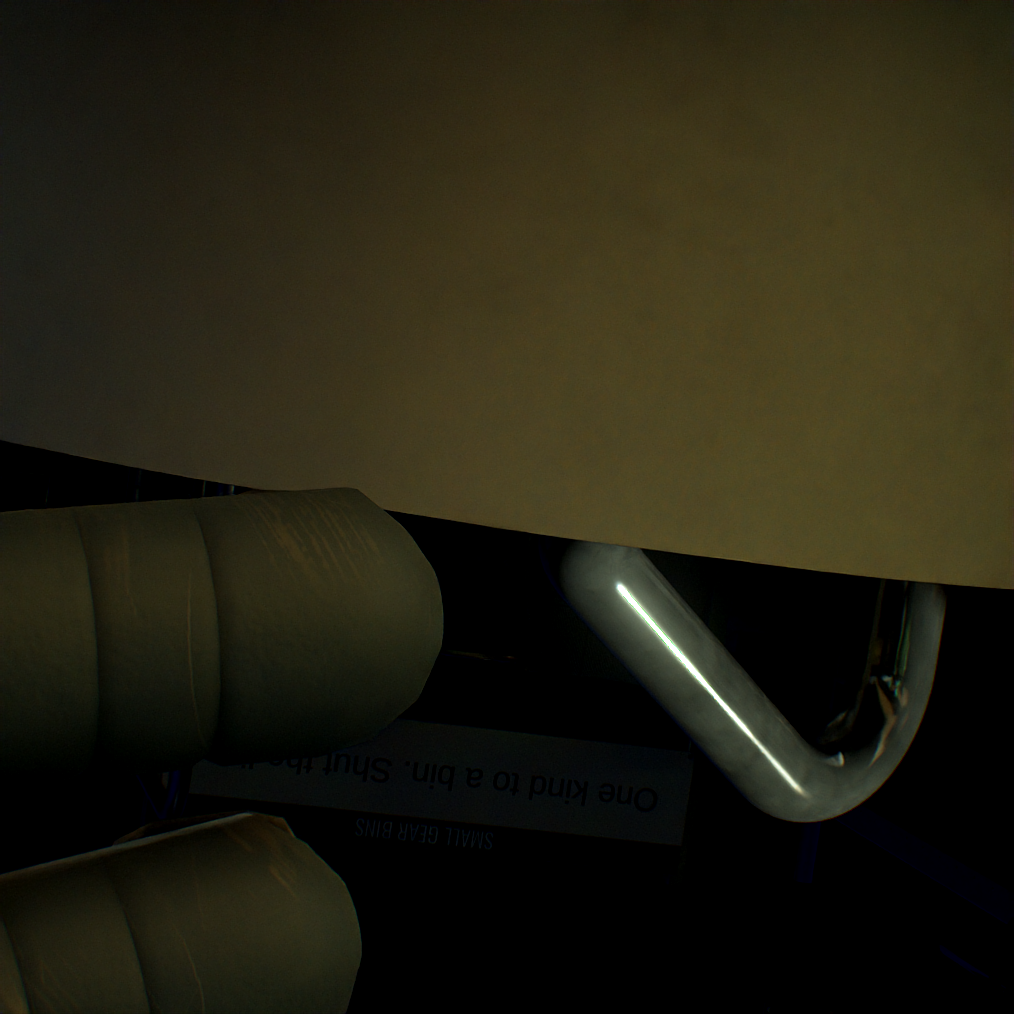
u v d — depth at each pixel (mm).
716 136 195
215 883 146
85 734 142
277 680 144
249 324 198
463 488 195
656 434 196
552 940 4143
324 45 196
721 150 195
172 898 145
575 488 196
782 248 197
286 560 144
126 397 201
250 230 197
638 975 4027
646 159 195
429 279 195
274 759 149
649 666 933
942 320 203
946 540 207
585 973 4010
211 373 198
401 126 195
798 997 3975
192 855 147
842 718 1033
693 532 198
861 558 203
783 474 199
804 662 11087
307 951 147
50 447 204
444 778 3839
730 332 197
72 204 204
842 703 1040
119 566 142
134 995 143
